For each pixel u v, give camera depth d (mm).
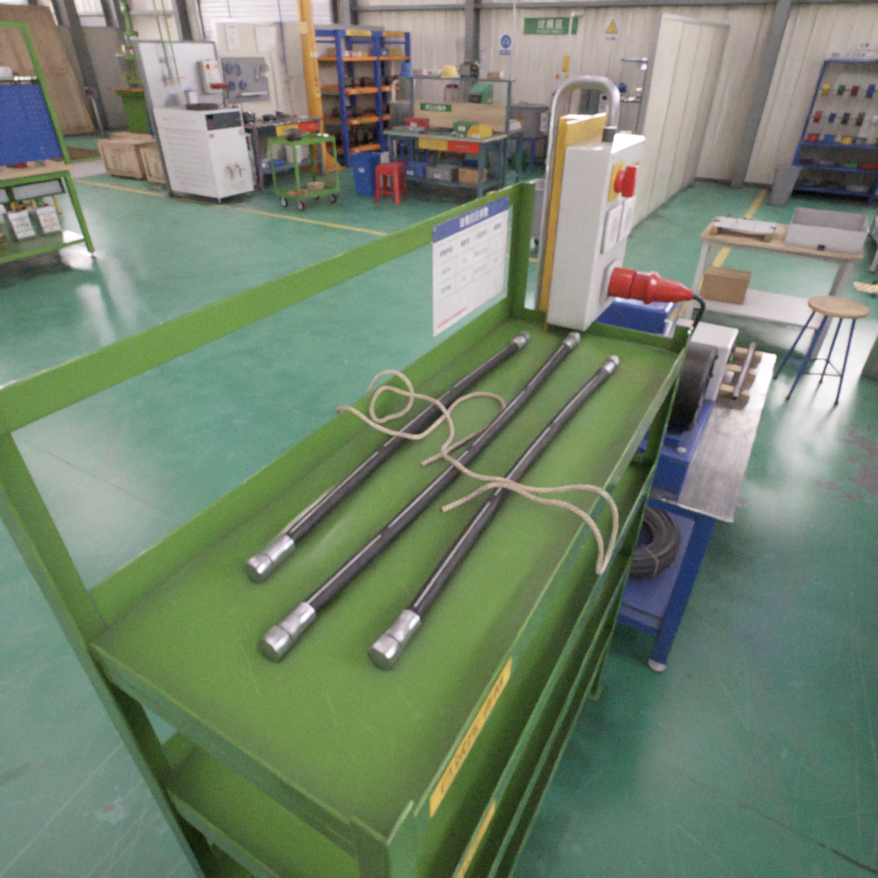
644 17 8589
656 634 1900
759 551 2452
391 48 10088
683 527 2279
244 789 796
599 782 1676
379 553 734
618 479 915
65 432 3145
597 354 1242
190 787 798
